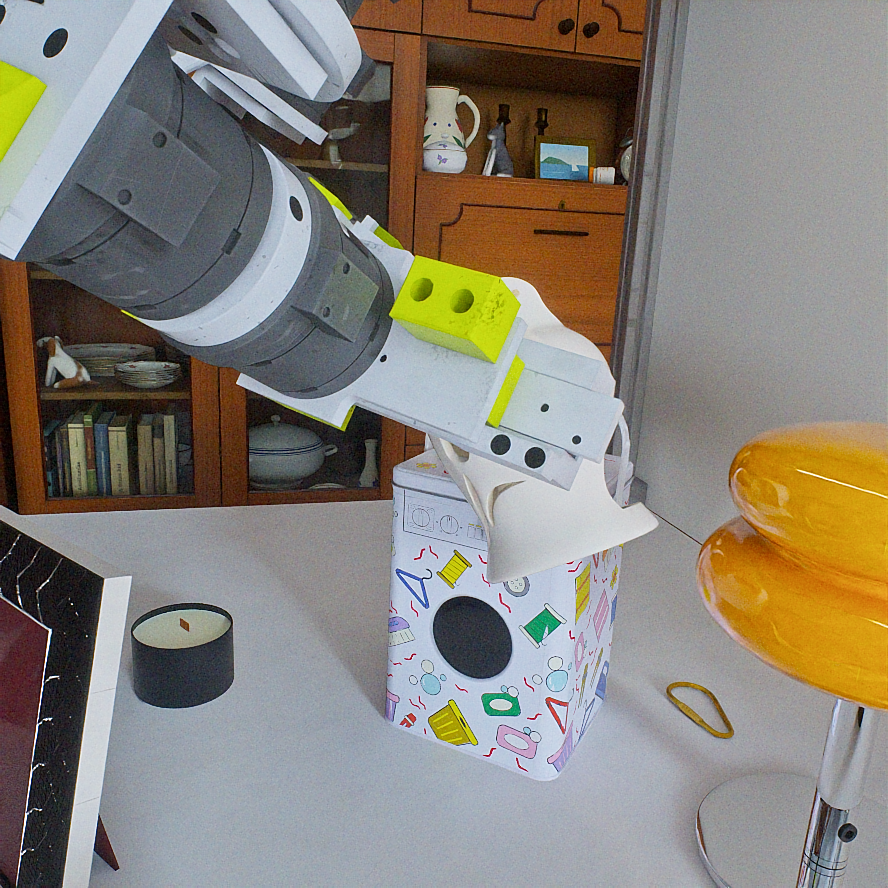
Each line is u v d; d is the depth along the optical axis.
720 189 0.937
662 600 0.830
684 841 0.496
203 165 0.164
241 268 0.196
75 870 0.360
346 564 0.879
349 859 0.468
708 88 0.954
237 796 0.515
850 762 0.450
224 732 0.579
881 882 0.460
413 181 1.738
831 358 0.773
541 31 1.724
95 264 0.176
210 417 1.758
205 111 0.179
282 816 0.500
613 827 0.505
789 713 0.639
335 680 0.653
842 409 0.761
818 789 0.468
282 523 0.989
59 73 0.151
